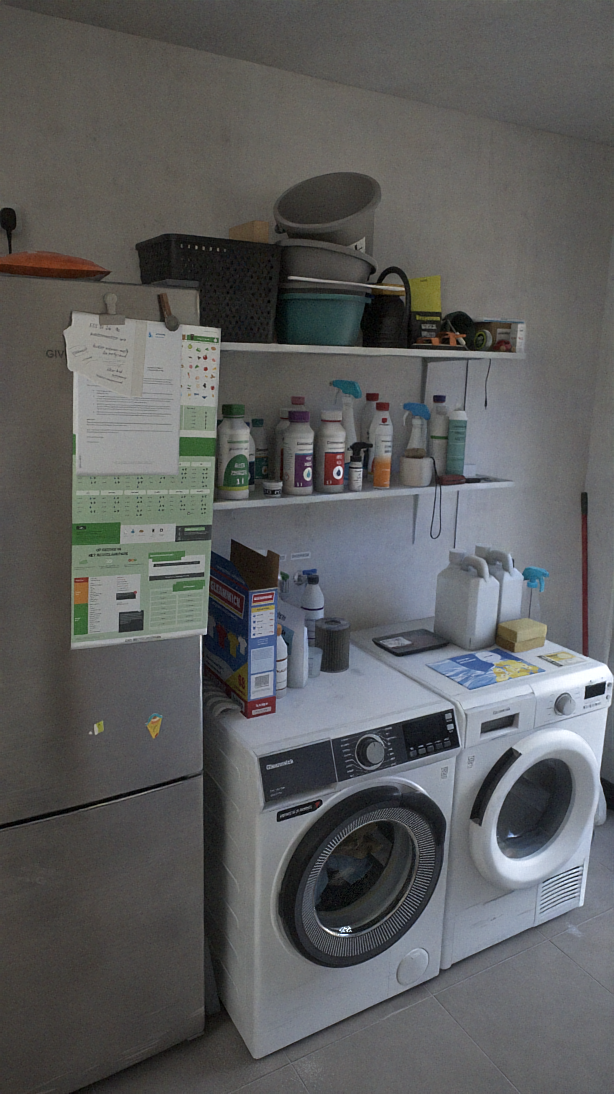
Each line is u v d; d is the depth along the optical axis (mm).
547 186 2701
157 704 1674
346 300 2039
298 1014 1952
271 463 2393
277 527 2453
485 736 2092
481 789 2116
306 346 2031
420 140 2411
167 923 1810
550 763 2512
